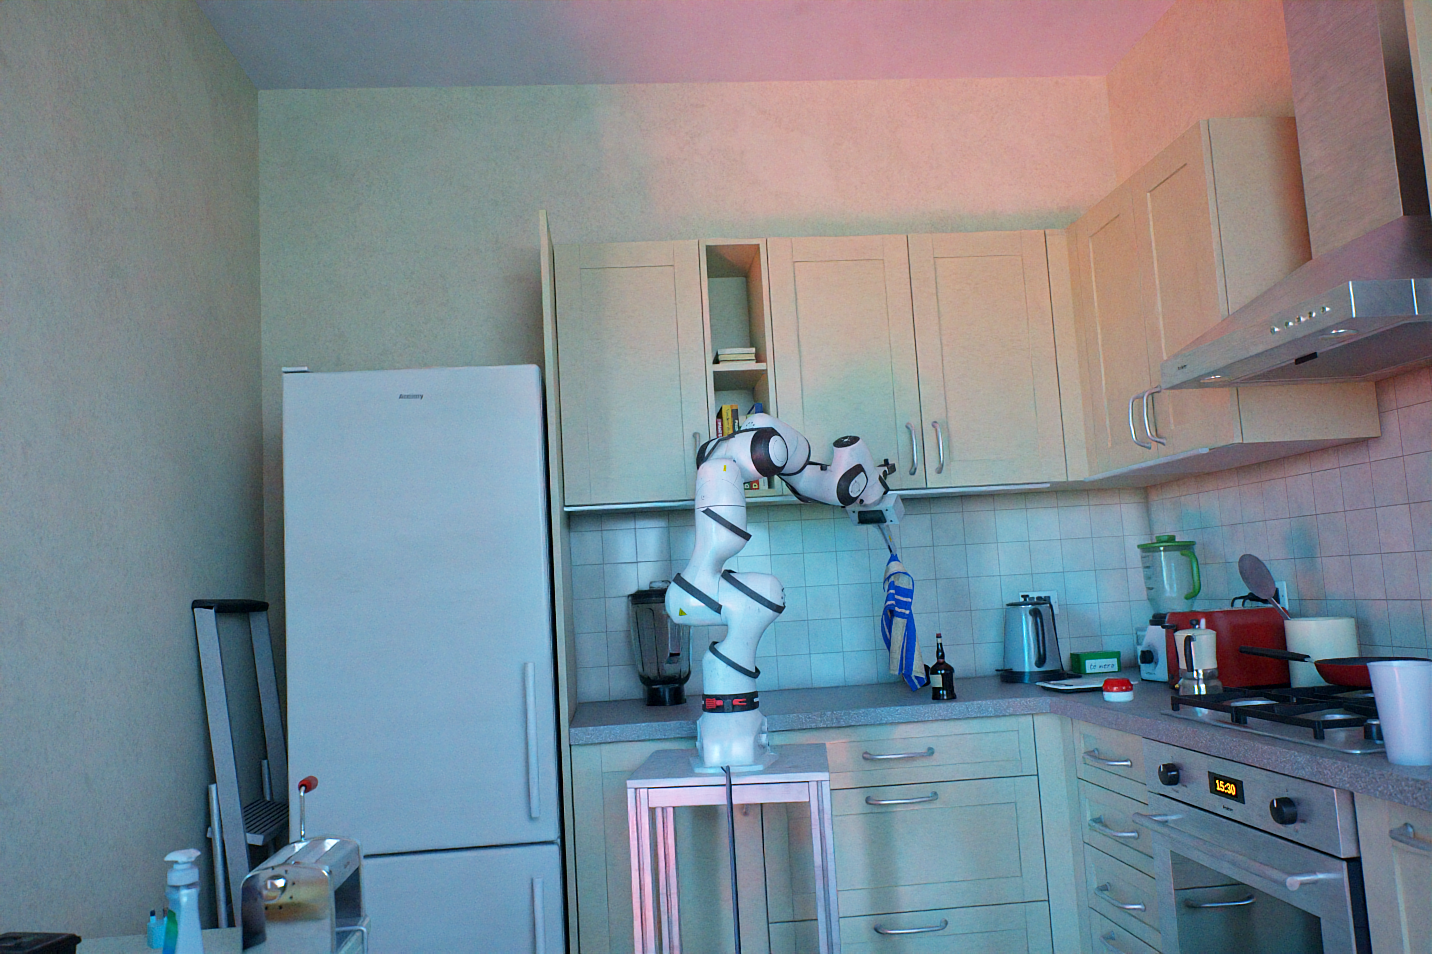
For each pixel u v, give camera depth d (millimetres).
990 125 3444
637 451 2909
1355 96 2013
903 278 3012
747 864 2572
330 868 1469
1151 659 2802
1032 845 2630
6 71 1866
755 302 3124
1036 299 3037
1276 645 2485
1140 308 2662
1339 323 1731
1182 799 2052
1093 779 2497
